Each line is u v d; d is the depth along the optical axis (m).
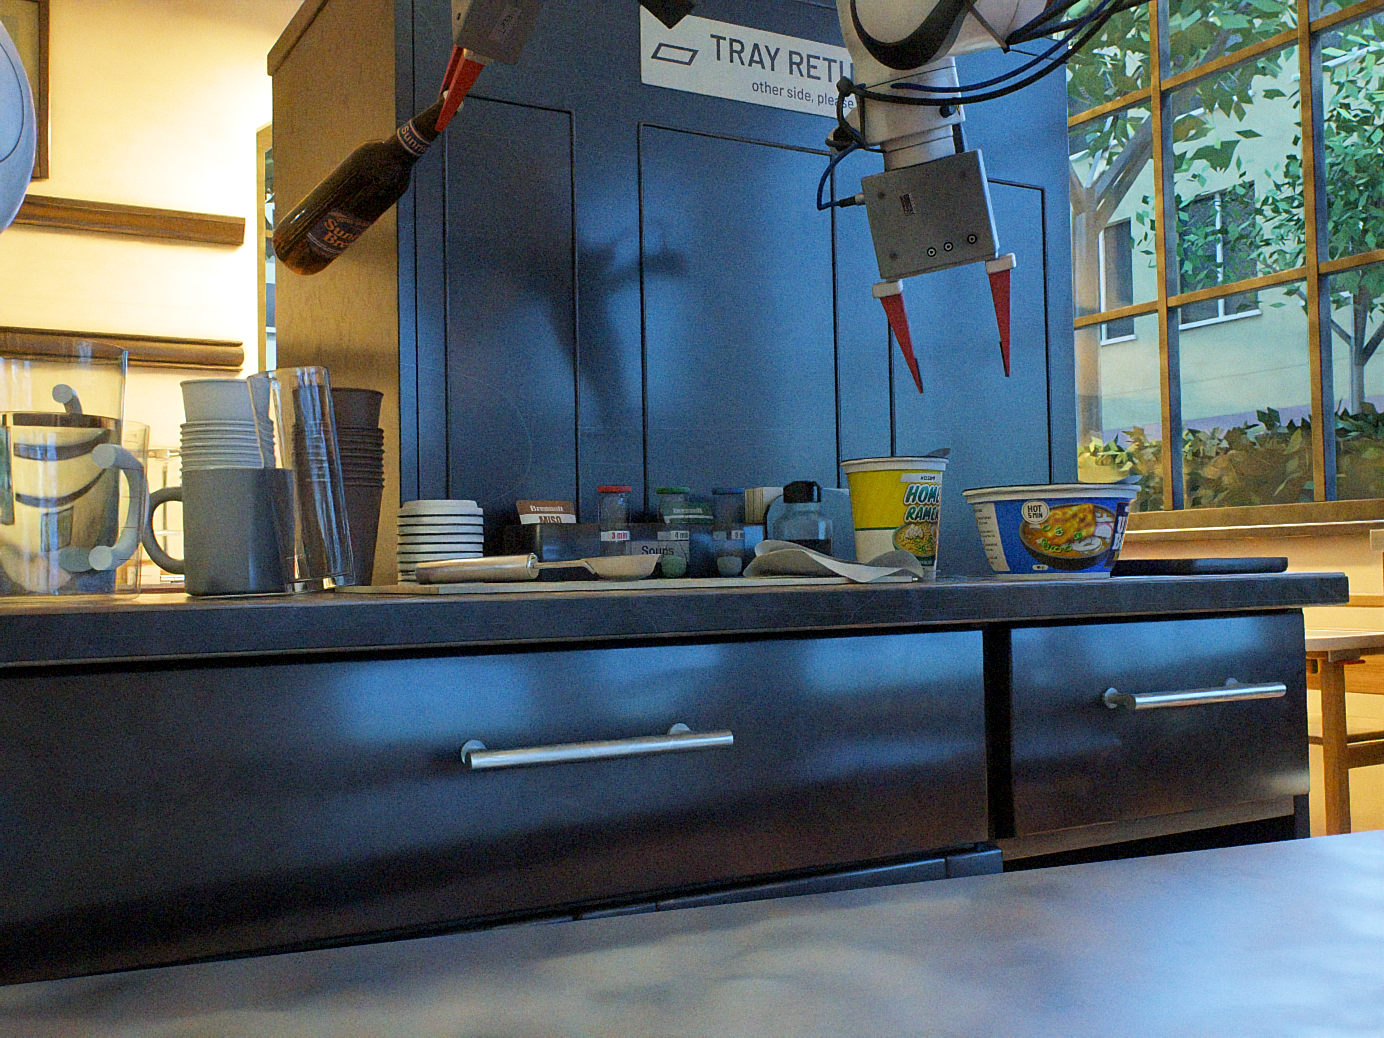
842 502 1.447
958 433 1.671
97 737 0.715
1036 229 1.748
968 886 0.812
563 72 1.426
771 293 1.544
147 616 0.712
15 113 0.415
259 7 4.981
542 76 1.414
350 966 0.670
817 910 0.762
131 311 4.725
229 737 0.747
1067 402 1.765
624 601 0.849
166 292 4.784
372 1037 0.566
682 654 0.889
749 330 1.527
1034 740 1.037
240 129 4.931
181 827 0.733
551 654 0.843
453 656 0.813
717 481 1.499
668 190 1.483
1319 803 3.140
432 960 0.678
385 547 1.363
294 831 0.763
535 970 0.657
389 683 0.792
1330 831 2.513
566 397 1.413
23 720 0.698
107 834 0.715
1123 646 1.087
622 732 0.865
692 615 0.873
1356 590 3.061
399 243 1.333
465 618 0.798
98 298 4.674
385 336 1.363
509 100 1.391
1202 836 1.296
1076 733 1.058
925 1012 0.585
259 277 5.042
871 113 1.172
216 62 4.899
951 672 0.999
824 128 1.589
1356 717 2.859
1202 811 1.152
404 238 1.336
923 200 1.185
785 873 0.944
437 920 0.801
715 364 1.504
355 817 0.780
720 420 1.504
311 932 0.765
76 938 0.706
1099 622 1.076
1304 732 1.192
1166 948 0.675
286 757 0.762
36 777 0.700
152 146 4.780
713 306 1.505
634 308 1.457
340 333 1.502
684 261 1.489
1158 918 0.732
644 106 1.472
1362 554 3.049
